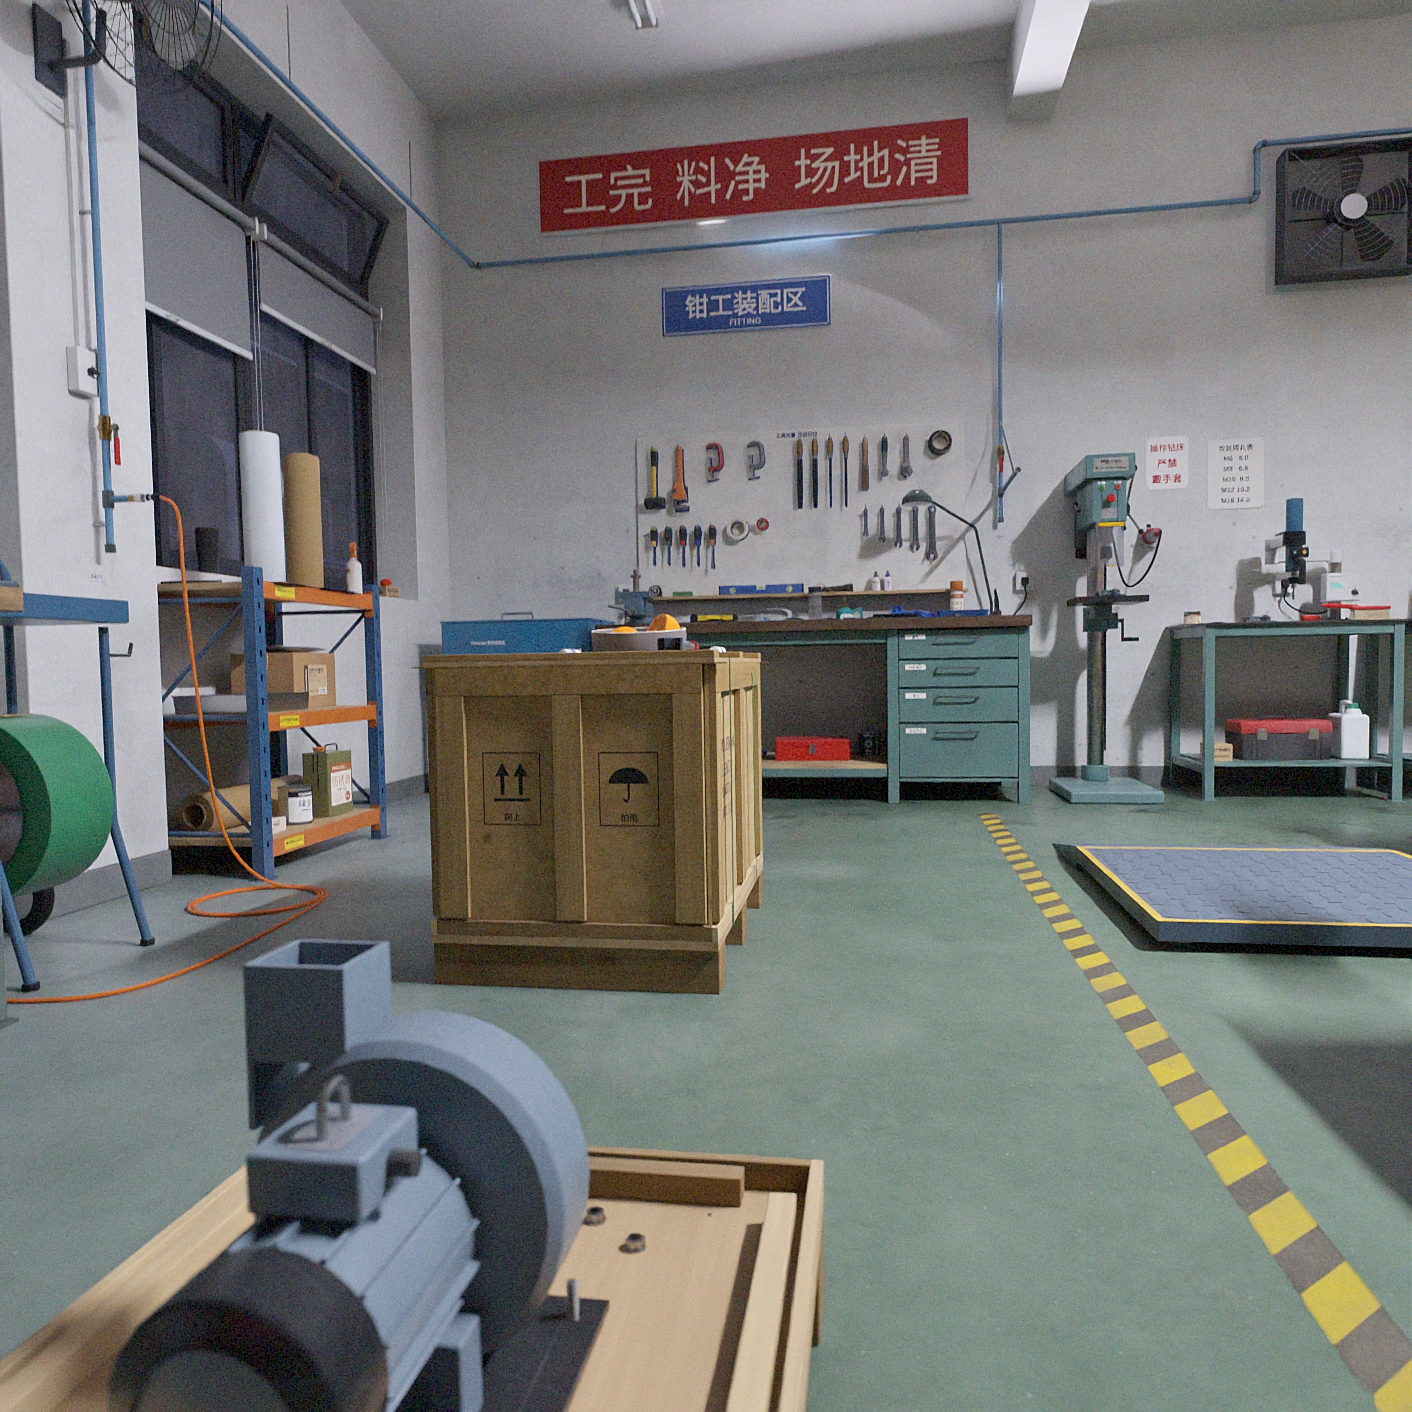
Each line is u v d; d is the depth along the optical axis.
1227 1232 1.139
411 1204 0.684
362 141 4.728
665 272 5.373
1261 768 5.012
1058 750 5.169
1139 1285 1.046
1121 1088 1.524
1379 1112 1.430
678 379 5.390
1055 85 4.747
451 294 5.570
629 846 2.005
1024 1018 1.828
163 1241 0.915
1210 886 2.543
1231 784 5.038
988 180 5.087
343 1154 0.632
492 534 5.600
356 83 4.678
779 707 5.390
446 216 5.552
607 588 5.510
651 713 1.984
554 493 5.531
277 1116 0.765
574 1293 0.828
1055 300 5.063
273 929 2.531
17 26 2.620
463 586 5.643
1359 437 4.871
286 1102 0.763
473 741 2.047
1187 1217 1.171
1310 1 4.645
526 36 4.804
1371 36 4.777
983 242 5.105
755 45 4.905
